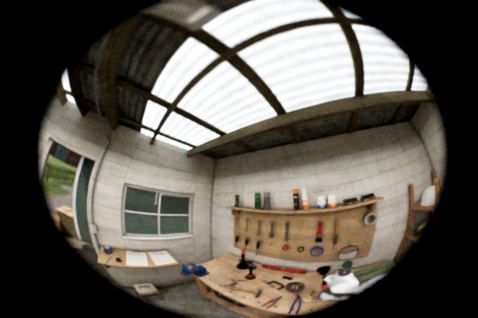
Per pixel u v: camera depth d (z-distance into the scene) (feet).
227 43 0.702
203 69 0.874
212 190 5.022
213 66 0.843
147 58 0.639
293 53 0.774
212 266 1.650
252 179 3.896
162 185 3.234
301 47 0.636
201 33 0.441
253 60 1.011
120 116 1.886
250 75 1.246
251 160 4.306
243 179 4.152
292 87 1.476
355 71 0.594
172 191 3.462
